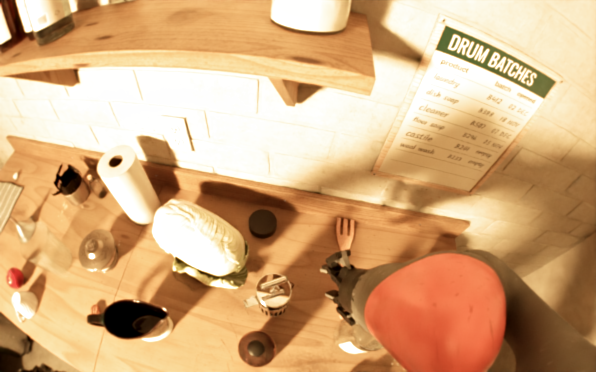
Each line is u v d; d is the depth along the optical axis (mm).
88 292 550
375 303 263
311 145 614
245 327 595
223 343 562
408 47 394
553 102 394
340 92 494
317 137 592
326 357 577
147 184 644
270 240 745
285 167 686
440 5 323
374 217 783
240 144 643
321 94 500
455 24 329
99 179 766
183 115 577
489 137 496
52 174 737
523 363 162
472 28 326
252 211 791
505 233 811
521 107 418
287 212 806
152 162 740
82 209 688
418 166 603
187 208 602
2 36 213
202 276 589
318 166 668
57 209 665
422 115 488
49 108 573
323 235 778
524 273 1104
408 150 568
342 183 709
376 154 607
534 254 933
